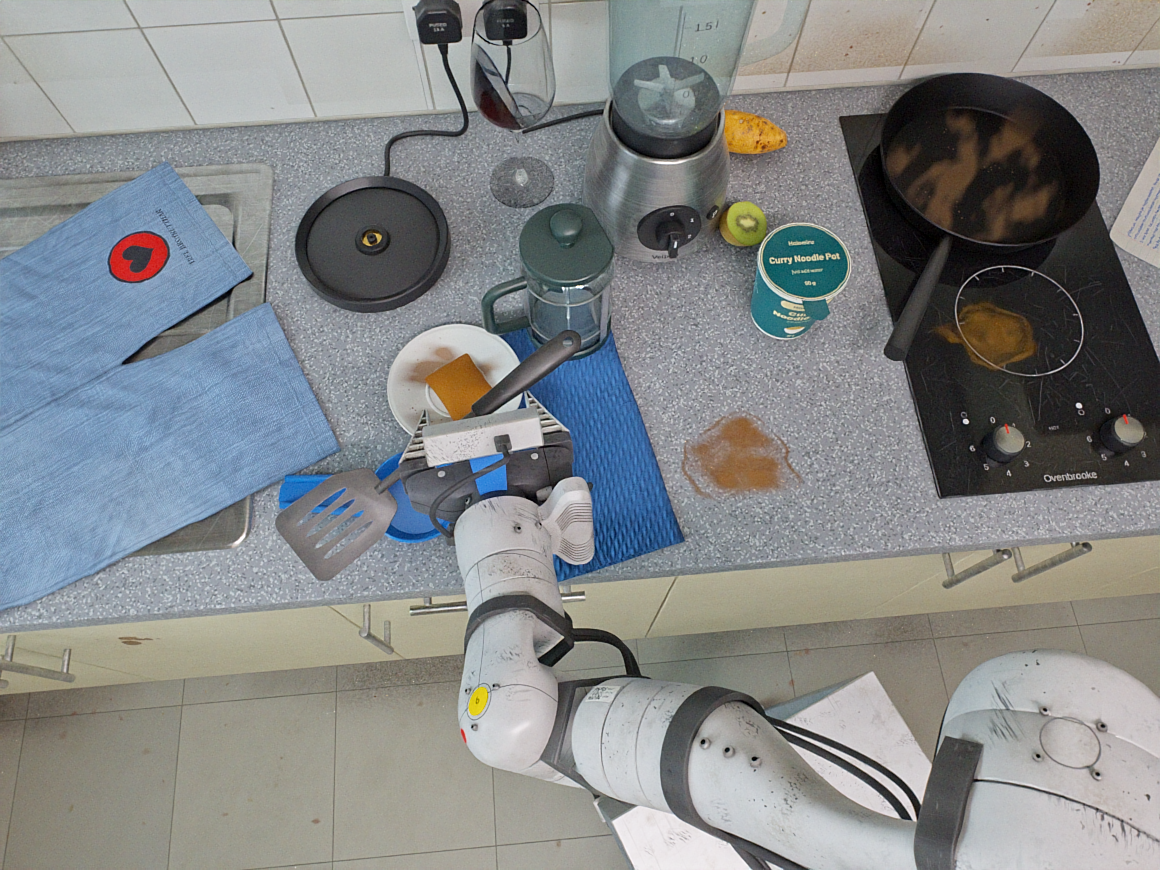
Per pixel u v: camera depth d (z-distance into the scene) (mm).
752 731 427
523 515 652
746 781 402
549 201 1043
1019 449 890
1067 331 970
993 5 1016
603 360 944
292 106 1068
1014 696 339
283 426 923
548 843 1586
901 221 1027
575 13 974
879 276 1003
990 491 895
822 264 883
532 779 1628
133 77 1004
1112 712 323
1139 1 1029
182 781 1625
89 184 1047
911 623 1745
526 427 644
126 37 952
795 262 884
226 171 1055
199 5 922
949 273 999
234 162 1064
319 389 944
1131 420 903
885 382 949
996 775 322
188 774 1630
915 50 1071
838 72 1094
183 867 1568
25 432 921
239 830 1593
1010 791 315
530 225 824
